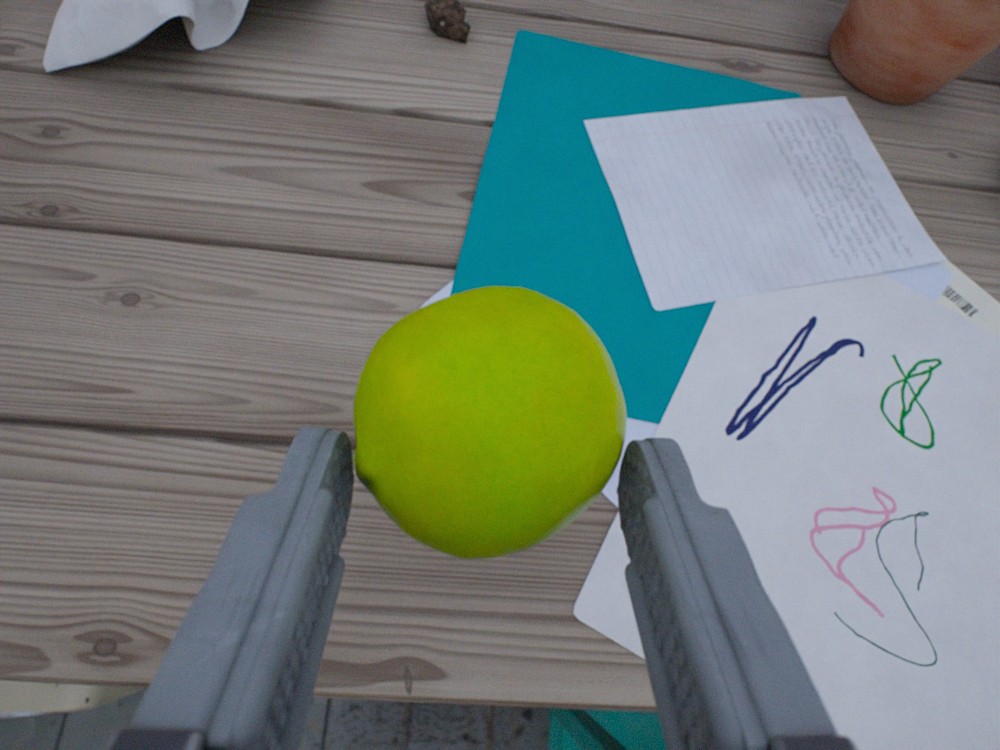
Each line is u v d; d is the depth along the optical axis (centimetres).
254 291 29.1
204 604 8.7
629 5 40.4
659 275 31.9
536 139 34.8
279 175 31.9
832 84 39.7
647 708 24.1
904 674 25.5
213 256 29.6
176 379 27.0
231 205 30.8
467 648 24.1
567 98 36.3
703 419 28.8
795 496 27.9
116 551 24.0
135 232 29.8
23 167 30.3
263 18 36.2
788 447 28.8
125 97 32.7
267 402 27.1
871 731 24.5
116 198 30.2
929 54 35.1
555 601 25.2
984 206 37.0
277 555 9.6
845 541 27.4
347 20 36.9
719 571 9.7
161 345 27.5
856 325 32.1
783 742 7.3
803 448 28.8
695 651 8.7
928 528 28.2
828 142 37.3
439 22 36.4
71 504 24.5
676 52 39.1
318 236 30.7
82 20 31.3
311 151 32.7
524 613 24.8
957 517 28.6
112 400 26.3
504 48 37.5
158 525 24.5
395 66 35.8
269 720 8.7
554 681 24.0
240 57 34.8
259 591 9.0
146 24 30.2
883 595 26.7
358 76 35.2
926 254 34.5
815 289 32.6
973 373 31.9
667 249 32.5
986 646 26.4
